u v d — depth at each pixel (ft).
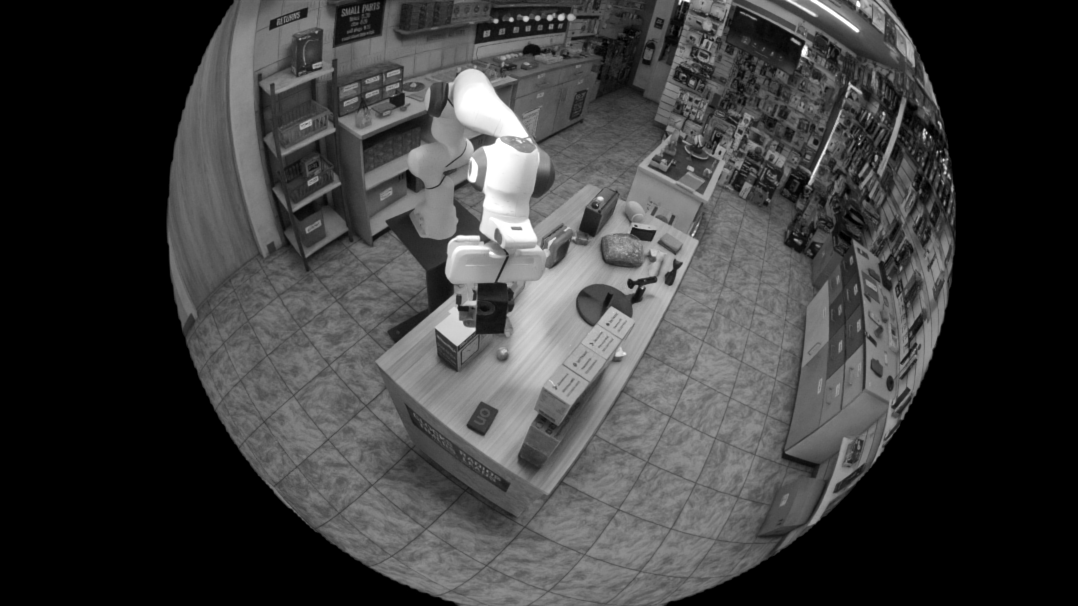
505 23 10.679
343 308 6.593
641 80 20.571
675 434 5.998
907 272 5.432
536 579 3.313
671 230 5.665
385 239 8.333
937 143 3.833
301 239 6.944
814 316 8.091
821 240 11.023
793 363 7.672
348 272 7.311
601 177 12.399
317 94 6.467
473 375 3.263
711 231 11.360
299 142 5.597
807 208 13.490
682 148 10.659
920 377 2.579
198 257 4.640
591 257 4.851
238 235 5.957
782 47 11.741
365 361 5.882
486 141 11.346
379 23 6.905
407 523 3.710
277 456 3.497
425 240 4.756
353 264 7.516
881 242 7.674
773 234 12.123
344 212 7.458
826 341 6.606
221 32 2.923
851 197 10.722
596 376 2.382
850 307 6.160
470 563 3.374
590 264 4.748
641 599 2.782
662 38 18.050
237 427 3.249
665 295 4.576
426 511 4.028
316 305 6.415
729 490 4.983
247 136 5.159
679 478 5.240
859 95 11.793
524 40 12.025
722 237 11.241
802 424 5.423
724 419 6.330
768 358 7.732
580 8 13.628
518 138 2.283
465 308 2.539
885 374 4.023
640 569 3.589
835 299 7.215
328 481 3.730
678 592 2.785
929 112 3.232
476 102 2.791
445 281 5.380
